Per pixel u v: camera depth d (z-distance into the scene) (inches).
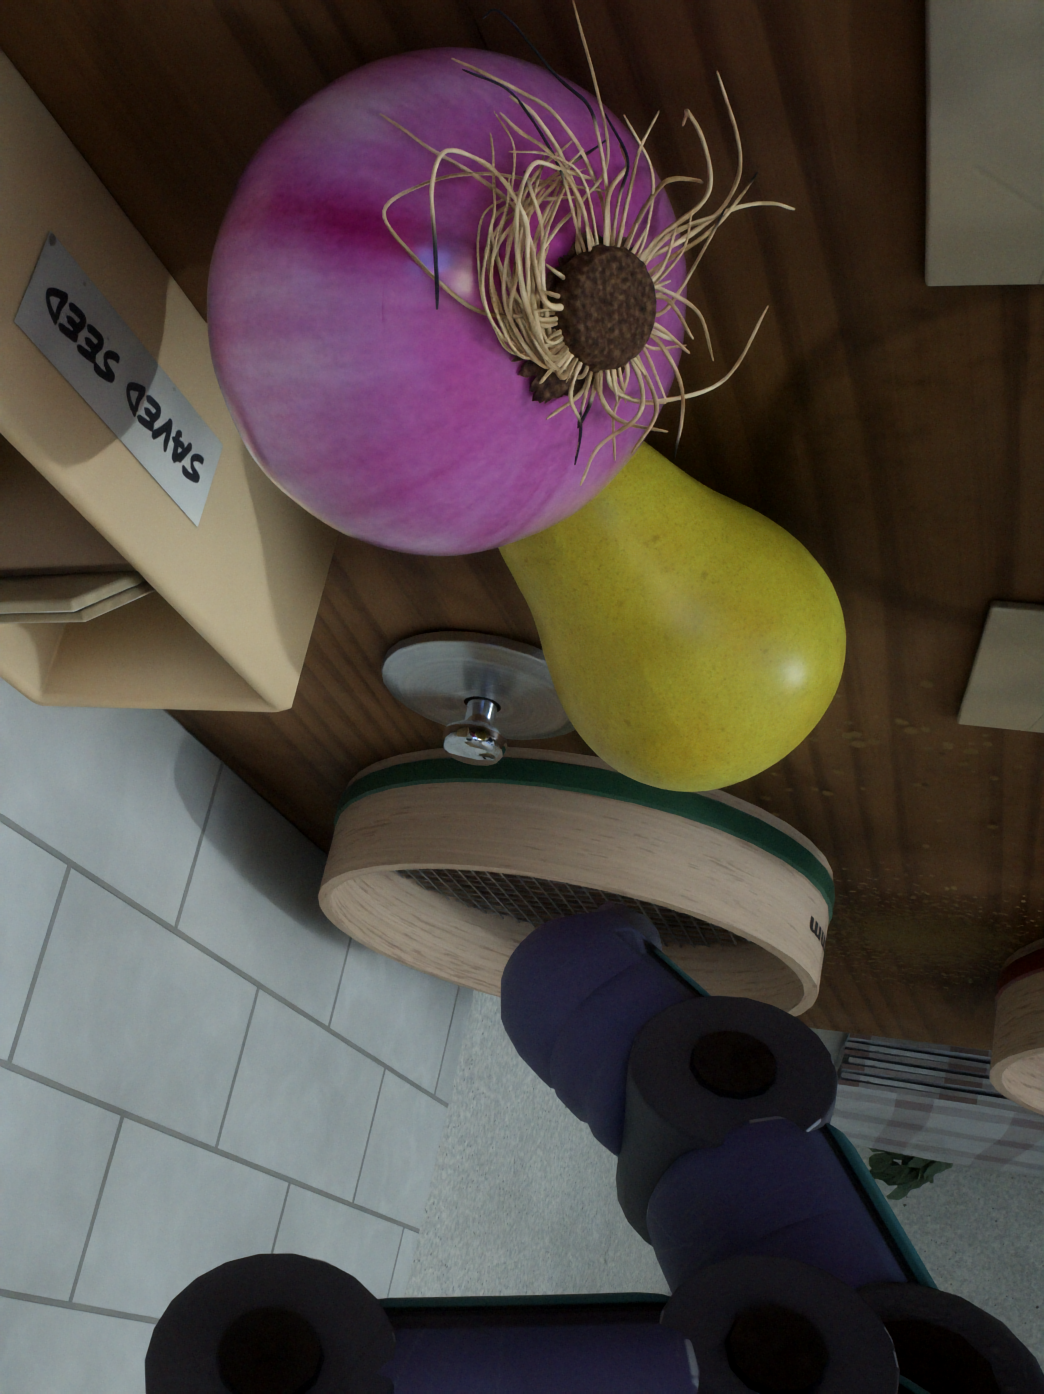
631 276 7.32
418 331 7.39
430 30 8.42
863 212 8.78
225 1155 23.46
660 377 8.09
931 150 8.01
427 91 7.40
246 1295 2.49
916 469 11.09
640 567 11.07
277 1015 24.64
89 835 19.65
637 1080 3.13
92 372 10.59
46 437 10.22
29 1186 19.04
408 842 19.32
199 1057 22.54
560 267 7.28
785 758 16.88
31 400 10.04
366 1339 2.39
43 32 9.25
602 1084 3.30
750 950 22.93
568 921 3.60
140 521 11.29
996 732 14.77
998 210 8.27
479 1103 34.21
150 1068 21.36
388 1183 29.29
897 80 7.75
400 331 7.41
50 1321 19.64
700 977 23.71
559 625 11.72
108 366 10.75
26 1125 18.90
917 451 10.88
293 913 24.86
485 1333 2.38
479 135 7.26
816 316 9.82
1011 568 11.94
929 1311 2.53
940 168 8.12
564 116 7.44
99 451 10.77
